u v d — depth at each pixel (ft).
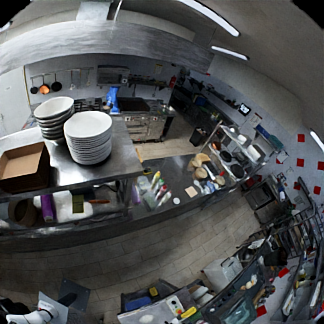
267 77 6.522
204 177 5.403
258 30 1.547
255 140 9.641
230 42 4.304
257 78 7.396
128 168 1.473
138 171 1.499
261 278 3.042
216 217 7.918
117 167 1.435
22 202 1.447
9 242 1.558
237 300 2.026
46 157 0.989
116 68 5.332
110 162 1.448
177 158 5.957
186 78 15.323
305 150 5.568
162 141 11.166
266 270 3.467
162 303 2.243
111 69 5.260
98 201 2.262
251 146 4.664
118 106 7.322
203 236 6.837
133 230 5.476
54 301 1.453
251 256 5.605
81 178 1.206
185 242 6.357
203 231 7.045
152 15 3.536
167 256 5.642
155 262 5.303
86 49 2.679
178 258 5.698
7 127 4.349
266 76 6.557
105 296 3.545
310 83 0.887
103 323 2.484
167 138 11.683
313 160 5.021
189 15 2.704
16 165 0.771
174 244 6.143
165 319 1.897
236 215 8.489
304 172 5.878
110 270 4.459
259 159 4.546
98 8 1.741
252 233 7.814
